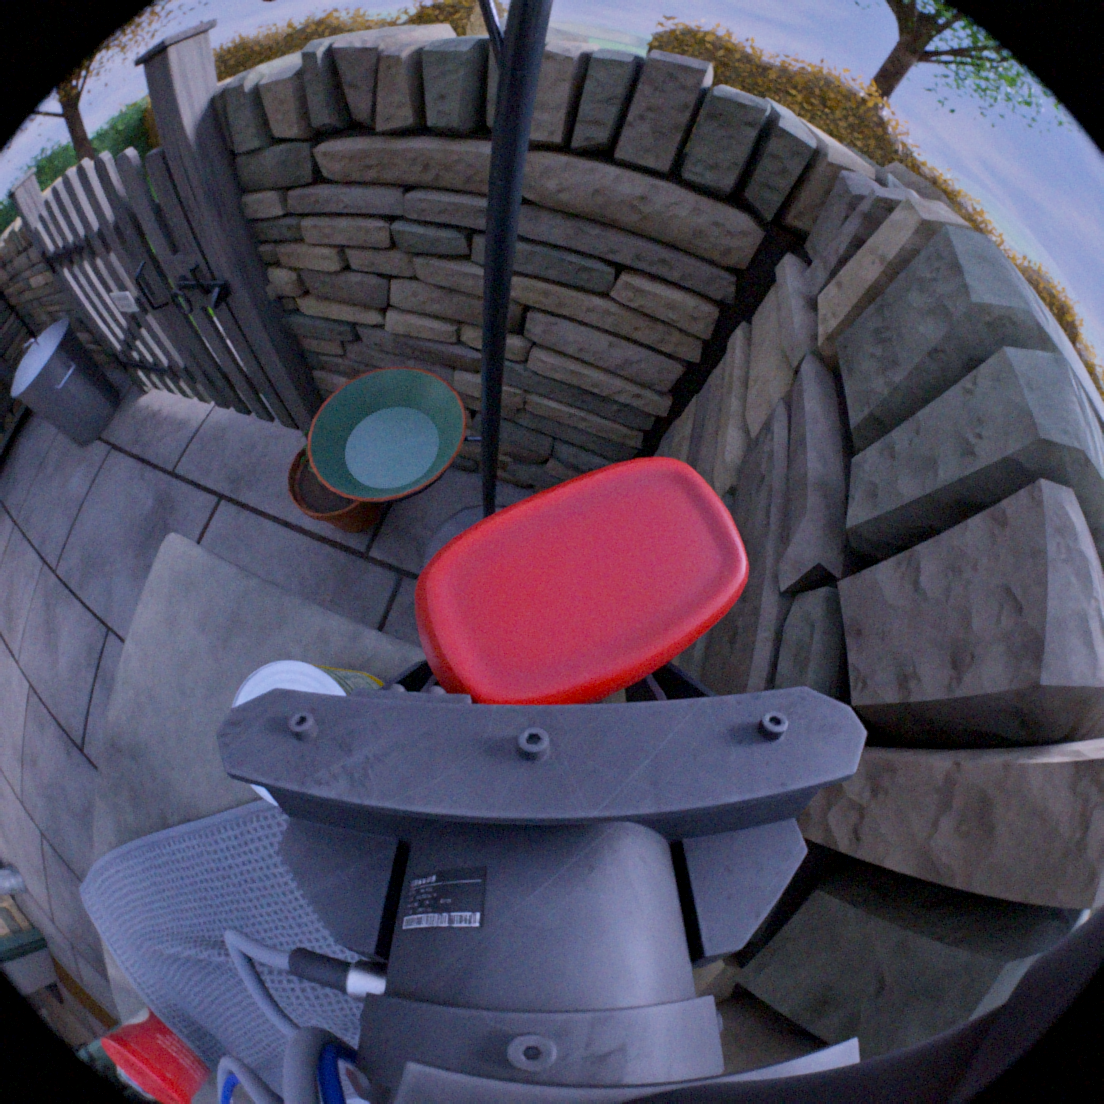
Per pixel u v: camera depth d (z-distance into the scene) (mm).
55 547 844
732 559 90
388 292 629
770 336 362
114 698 216
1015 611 78
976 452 108
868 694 140
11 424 776
